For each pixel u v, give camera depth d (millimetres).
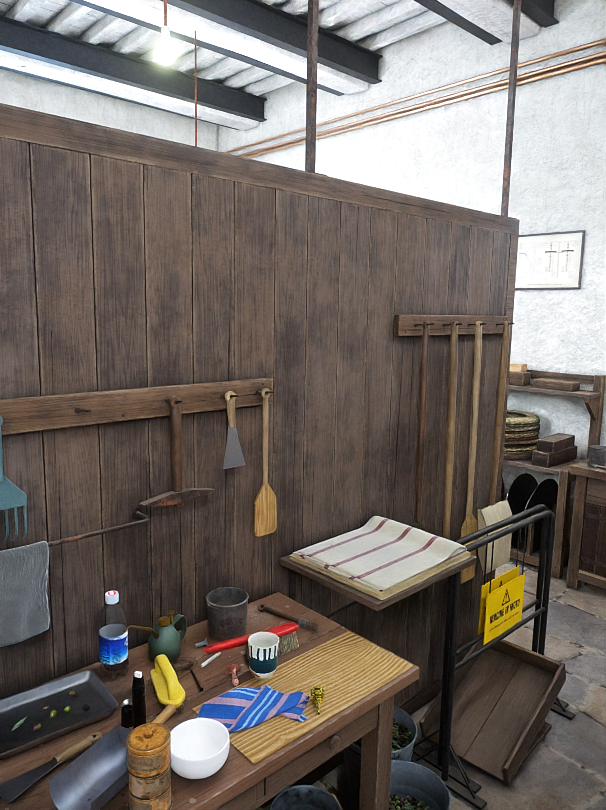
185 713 1415
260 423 1910
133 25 5132
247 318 1825
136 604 1687
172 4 4112
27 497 1449
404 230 2267
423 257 2364
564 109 4299
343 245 2061
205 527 1815
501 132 4660
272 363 1913
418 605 2640
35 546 1392
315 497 2120
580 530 3908
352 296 2121
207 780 1214
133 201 1537
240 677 1558
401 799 2041
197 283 1693
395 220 2226
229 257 1755
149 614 1720
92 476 1554
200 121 7106
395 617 2534
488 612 2389
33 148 1362
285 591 2077
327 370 2083
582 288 4322
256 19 4529
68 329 1466
